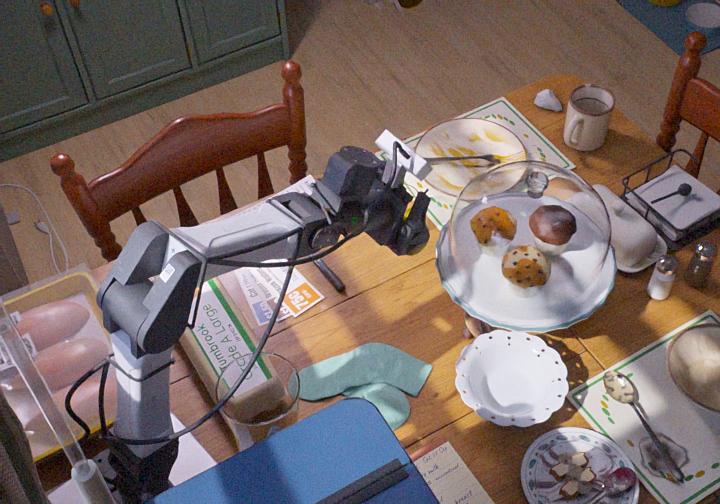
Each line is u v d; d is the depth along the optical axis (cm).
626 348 153.6
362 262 165.6
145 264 110.8
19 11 257.7
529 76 308.3
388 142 134.7
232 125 175.2
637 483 137.6
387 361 152.3
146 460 125.2
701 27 314.0
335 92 305.4
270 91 306.2
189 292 109.3
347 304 160.0
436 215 171.4
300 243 119.2
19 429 47.5
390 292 161.4
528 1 332.5
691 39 175.9
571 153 181.4
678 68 180.3
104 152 289.9
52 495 138.3
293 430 112.0
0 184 281.5
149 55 287.2
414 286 162.1
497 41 319.6
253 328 152.4
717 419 145.0
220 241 113.1
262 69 312.9
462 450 142.8
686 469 140.0
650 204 168.5
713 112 179.5
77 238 268.8
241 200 276.8
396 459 108.7
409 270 164.6
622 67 309.9
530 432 144.5
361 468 108.2
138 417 120.3
